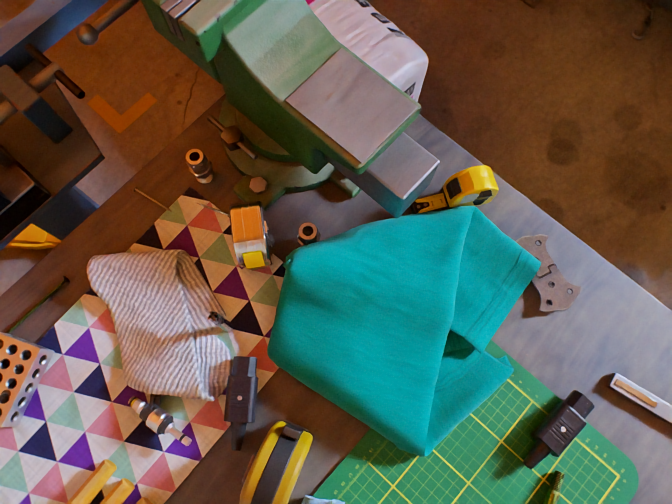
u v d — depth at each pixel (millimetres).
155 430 465
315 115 426
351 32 1169
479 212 532
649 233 1483
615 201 1510
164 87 1621
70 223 825
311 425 487
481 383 480
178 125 1584
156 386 472
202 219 541
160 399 484
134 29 1680
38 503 467
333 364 470
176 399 491
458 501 466
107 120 1589
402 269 488
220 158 563
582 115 1588
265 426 487
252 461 426
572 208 1505
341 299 480
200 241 534
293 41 437
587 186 1523
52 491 469
